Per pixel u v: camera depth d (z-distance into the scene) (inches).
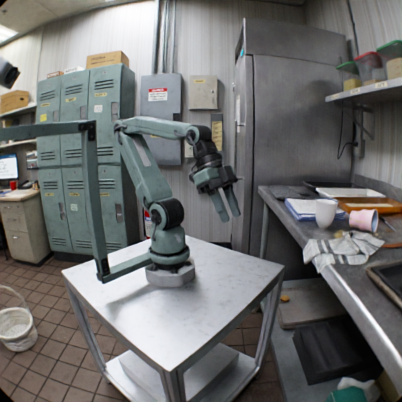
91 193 22.21
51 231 82.30
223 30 78.01
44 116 71.60
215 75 79.97
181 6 75.32
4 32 64.77
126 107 77.07
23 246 75.27
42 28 74.94
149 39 79.26
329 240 24.82
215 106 82.79
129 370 33.17
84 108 71.67
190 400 27.96
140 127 28.24
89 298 25.19
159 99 80.99
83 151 21.40
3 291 59.17
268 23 49.07
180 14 76.35
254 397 35.20
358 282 16.88
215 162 23.21
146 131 27.65
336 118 54.58
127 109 78.28
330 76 51.89
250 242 63.03
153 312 24.01
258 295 27.45
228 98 84.89
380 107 43.04
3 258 80.46
